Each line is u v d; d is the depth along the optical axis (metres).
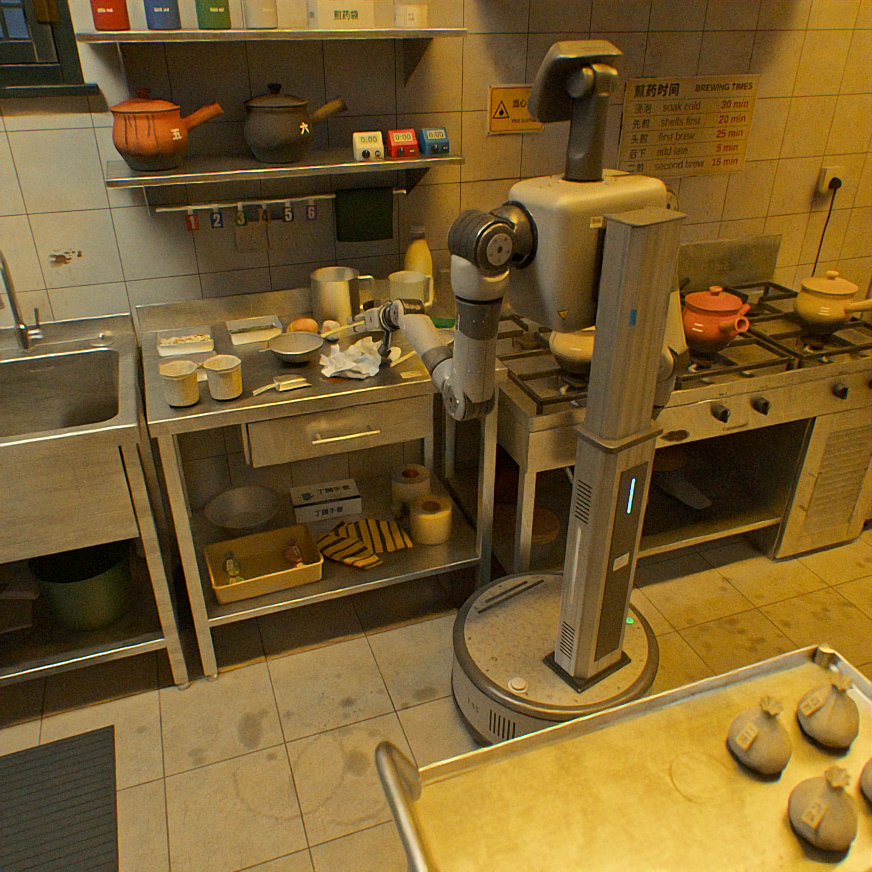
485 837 0.911
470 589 2.497
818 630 2.333
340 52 2.037
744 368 2.169
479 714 1.868
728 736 1.019
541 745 1.022
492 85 2.209
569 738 1.033
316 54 2.020
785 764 0.974
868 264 3.051
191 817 1.795
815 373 2.227
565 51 1.316
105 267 2.085
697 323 2.186
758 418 2.233
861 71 2.621
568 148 1.428
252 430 1.814
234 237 2.165
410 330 1.710
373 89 2.109
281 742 1.978
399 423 1.946
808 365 2.310
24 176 1.922
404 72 2.105
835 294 2.276
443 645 2.279
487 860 0.886
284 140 1.869
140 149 1.777
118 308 2.147
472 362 1.485
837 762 1.001
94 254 2.061
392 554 2.298
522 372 2.267
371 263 2.340
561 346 2.067
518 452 2.054
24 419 2.090
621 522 1.606
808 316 2.336
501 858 0.888
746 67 2.465
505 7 2.127
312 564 2.147
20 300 2.051
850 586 2.510
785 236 2.841
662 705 1.078
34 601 2.153
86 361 2.081
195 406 1.784
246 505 2.486
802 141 2.671
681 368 1.716
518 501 2.141
